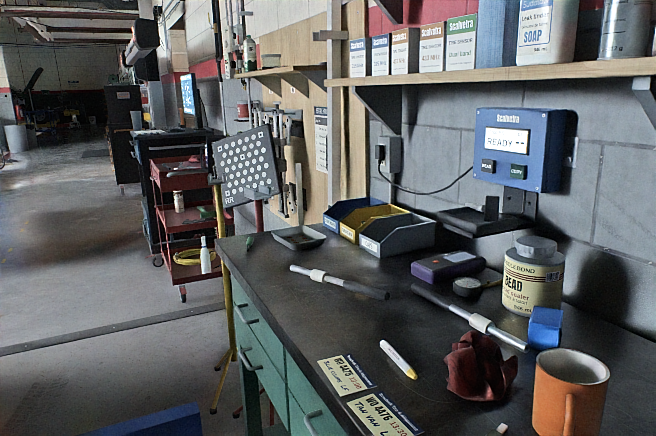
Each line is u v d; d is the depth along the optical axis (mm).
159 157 3677
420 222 1356
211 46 3838
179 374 2328
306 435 932
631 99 837
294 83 2064
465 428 620
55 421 2019
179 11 4998
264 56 2168
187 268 3337
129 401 2135
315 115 2064
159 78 4705
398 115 1446
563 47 793
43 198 6448
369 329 881
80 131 18279
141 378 2305
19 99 14396
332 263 1218
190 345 2592
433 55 1098
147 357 2487
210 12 3704
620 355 774
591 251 951
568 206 986
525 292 897
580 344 809
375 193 1719
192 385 2238
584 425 564
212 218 3215
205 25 3934
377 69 1326
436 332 863
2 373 2382
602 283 939
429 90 1352
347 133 1814
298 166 2080
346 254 1280
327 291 1051
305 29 2039
